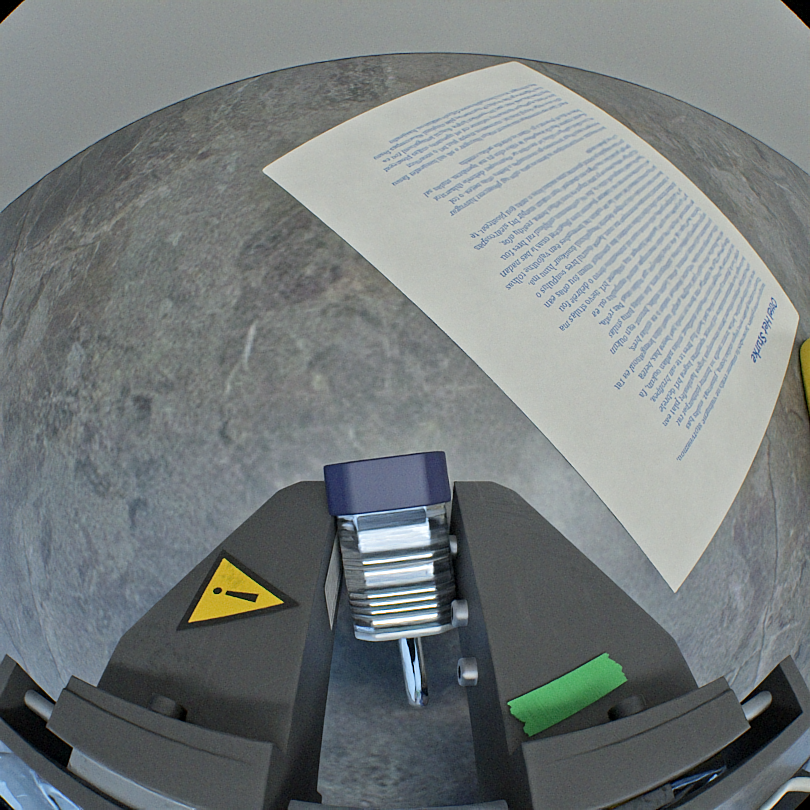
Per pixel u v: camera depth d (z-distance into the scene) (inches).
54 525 5.10
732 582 4.87
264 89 7.53
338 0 5.63
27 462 5.35
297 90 7.44
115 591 4.90
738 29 3.09
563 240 6.24
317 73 7.65
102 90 5.72
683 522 5.16
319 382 5.68
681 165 7.08
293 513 3.42
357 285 6.03
